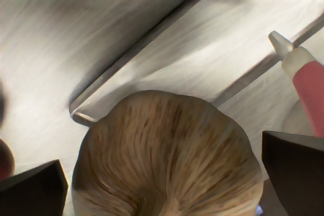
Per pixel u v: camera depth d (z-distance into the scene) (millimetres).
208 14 212
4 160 193
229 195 68
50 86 214
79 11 174
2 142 206
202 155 68
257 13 228
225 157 70
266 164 77
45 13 165
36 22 168
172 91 270
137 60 225
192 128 71
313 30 262
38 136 255
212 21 219
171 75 252
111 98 248
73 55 200
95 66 216
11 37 168
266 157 76
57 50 191
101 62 215
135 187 65
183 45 229
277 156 67
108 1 176
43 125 246
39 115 234
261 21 237
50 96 222
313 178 52
